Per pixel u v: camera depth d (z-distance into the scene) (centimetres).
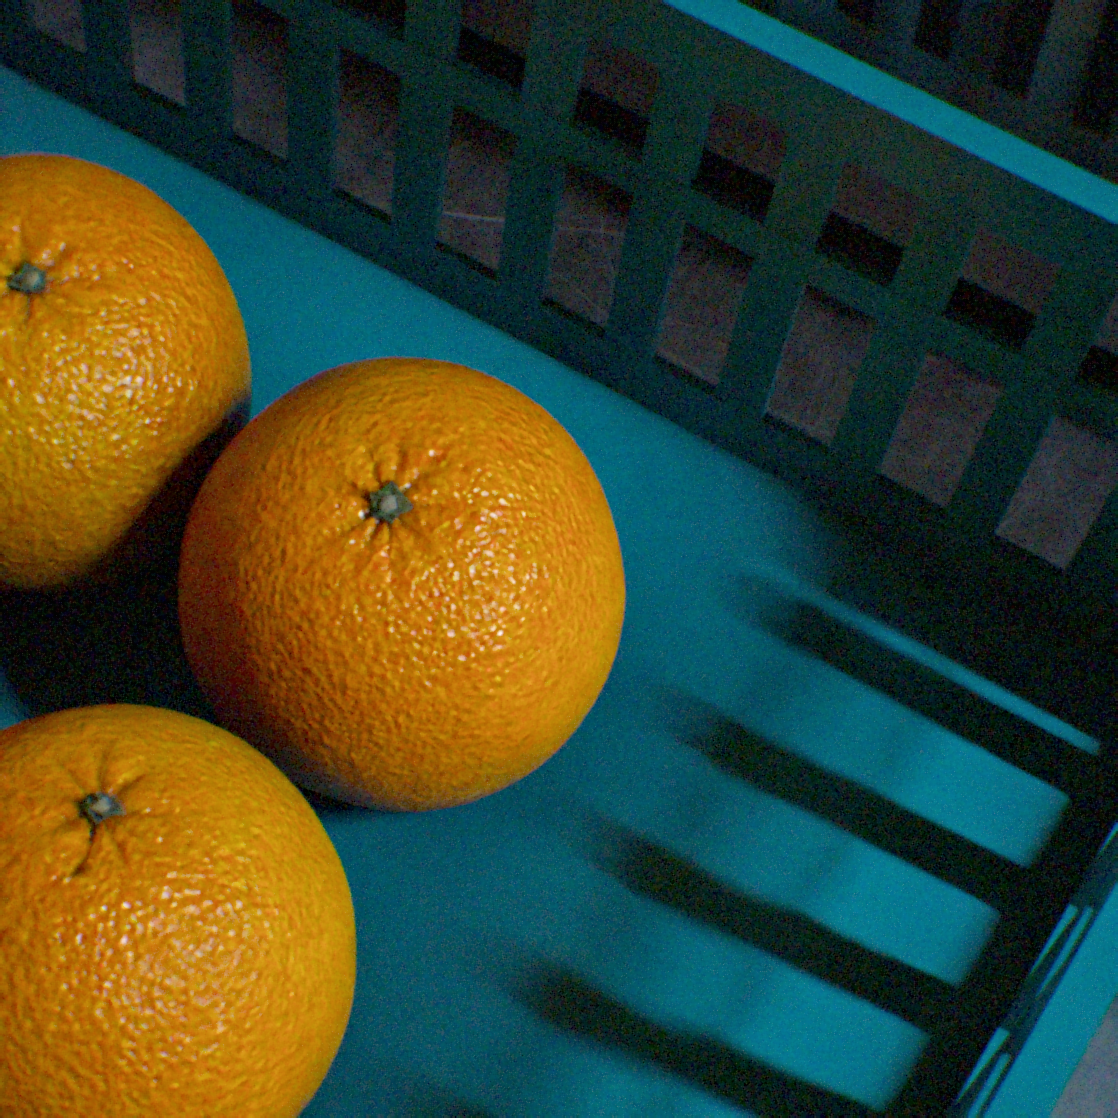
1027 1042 37.6
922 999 48.4
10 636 51.3
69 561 48.3
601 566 46.5
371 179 57.9
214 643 45.9
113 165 57.2
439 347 55.2
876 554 53.2
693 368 55.8
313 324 55.3
